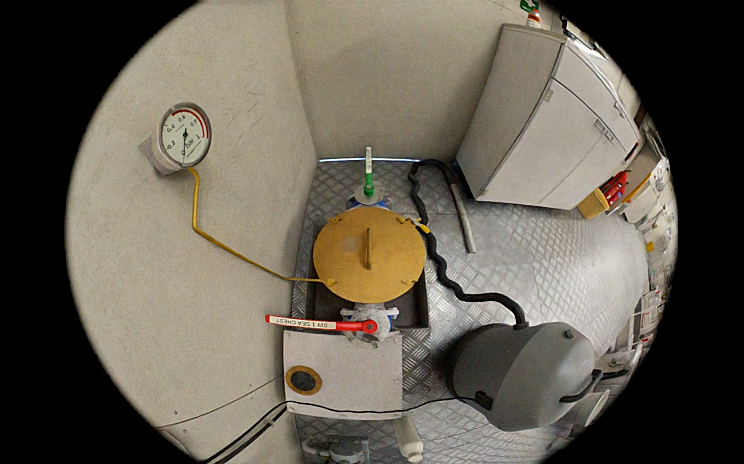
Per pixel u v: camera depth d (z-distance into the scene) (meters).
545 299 0.598
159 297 0.126
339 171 0.947
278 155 0.512
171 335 0.124
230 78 0.200
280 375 0.411
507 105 0.430
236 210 0.336
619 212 0.934
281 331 0.499
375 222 0.537
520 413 0.124
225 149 0.270
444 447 0.272
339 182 0.906
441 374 0.487
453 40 0.335
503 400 0.177
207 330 0.207
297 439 0.293
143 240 0.112
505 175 0.609
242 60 0.199
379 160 0.995
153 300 0.113
